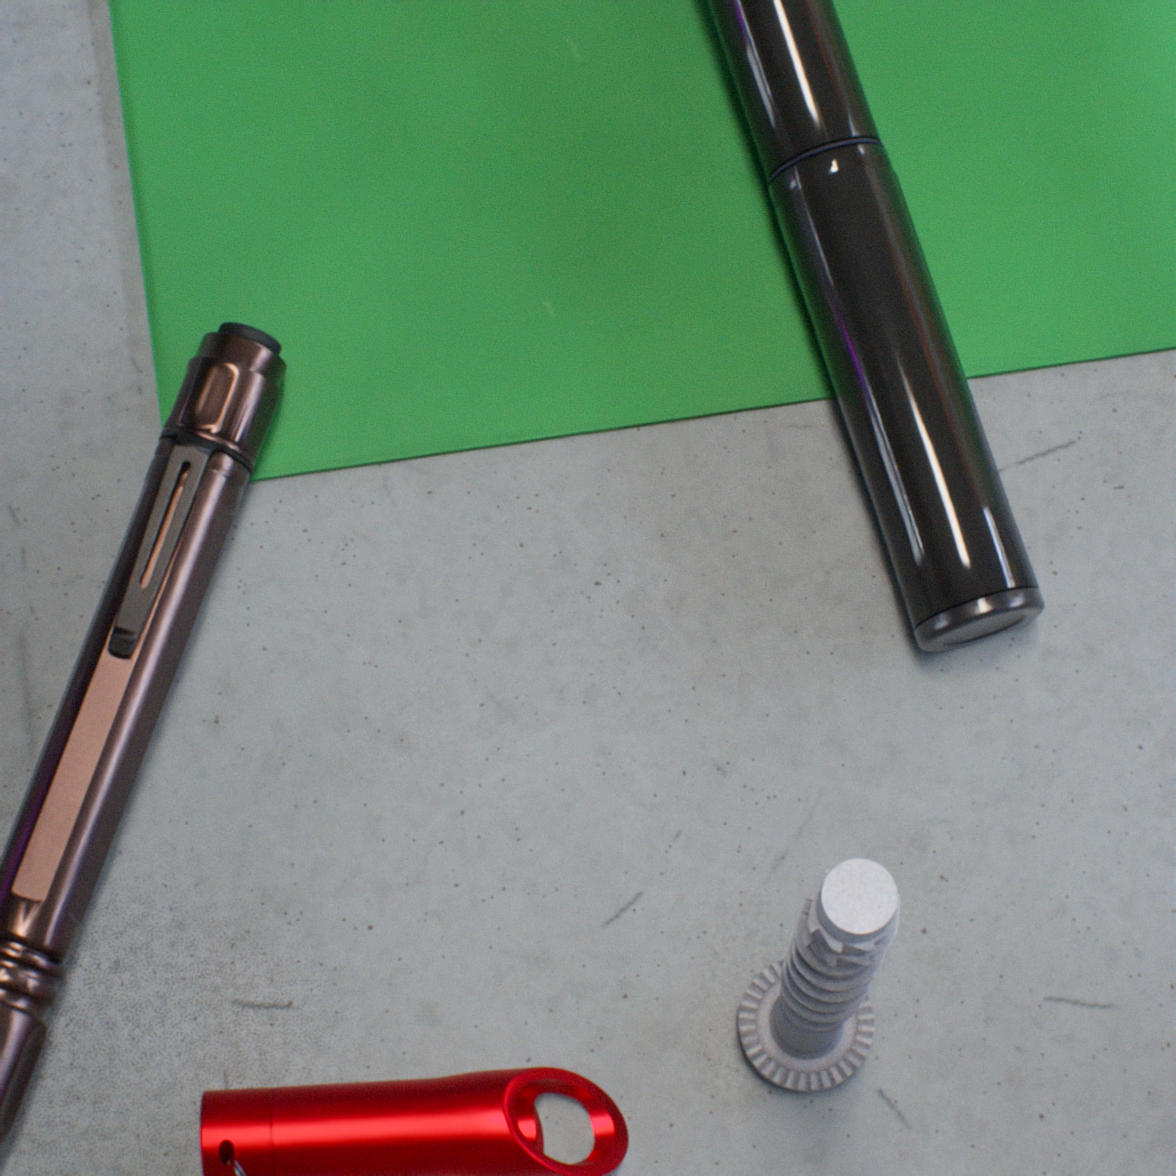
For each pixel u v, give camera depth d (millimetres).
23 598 548
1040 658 548
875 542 553
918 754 543
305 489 554
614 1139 524
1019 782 542
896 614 549
